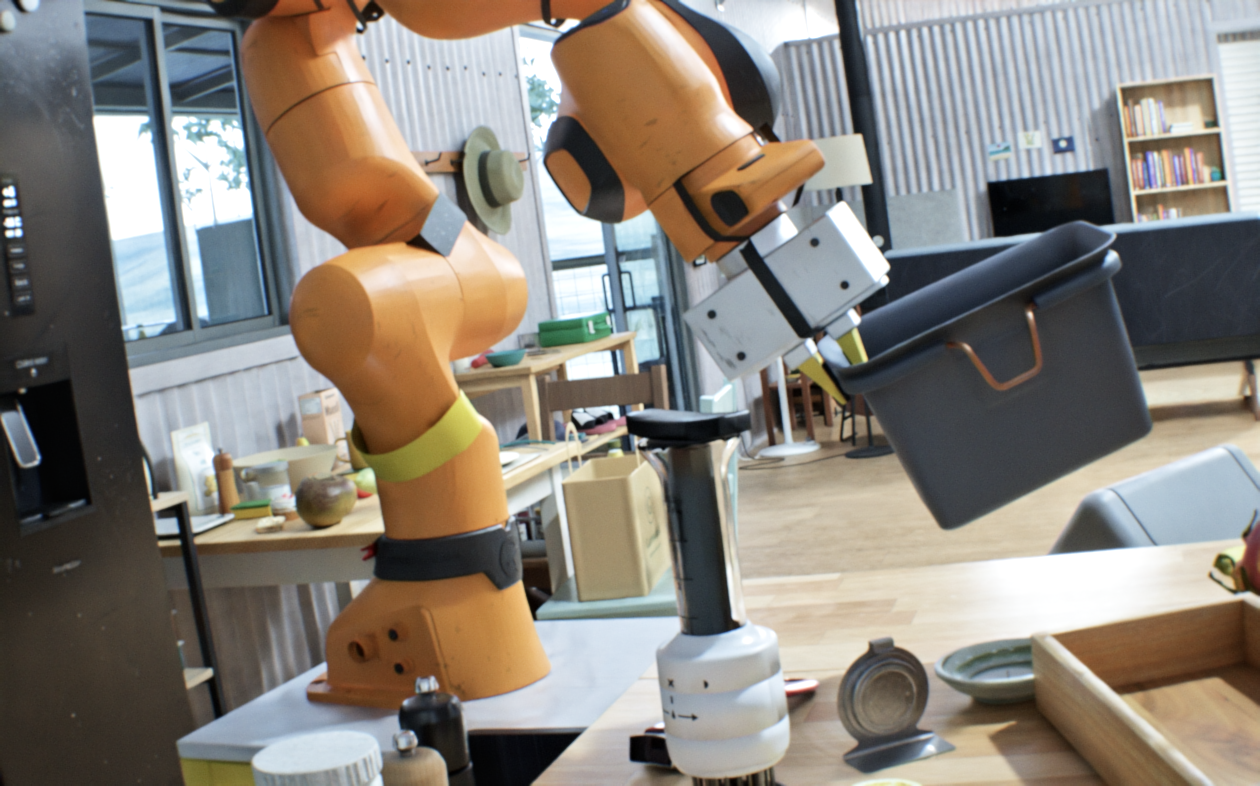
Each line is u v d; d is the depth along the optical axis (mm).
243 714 1333
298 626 3942
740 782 827
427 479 1290
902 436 1013
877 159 9662
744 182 949
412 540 1301
